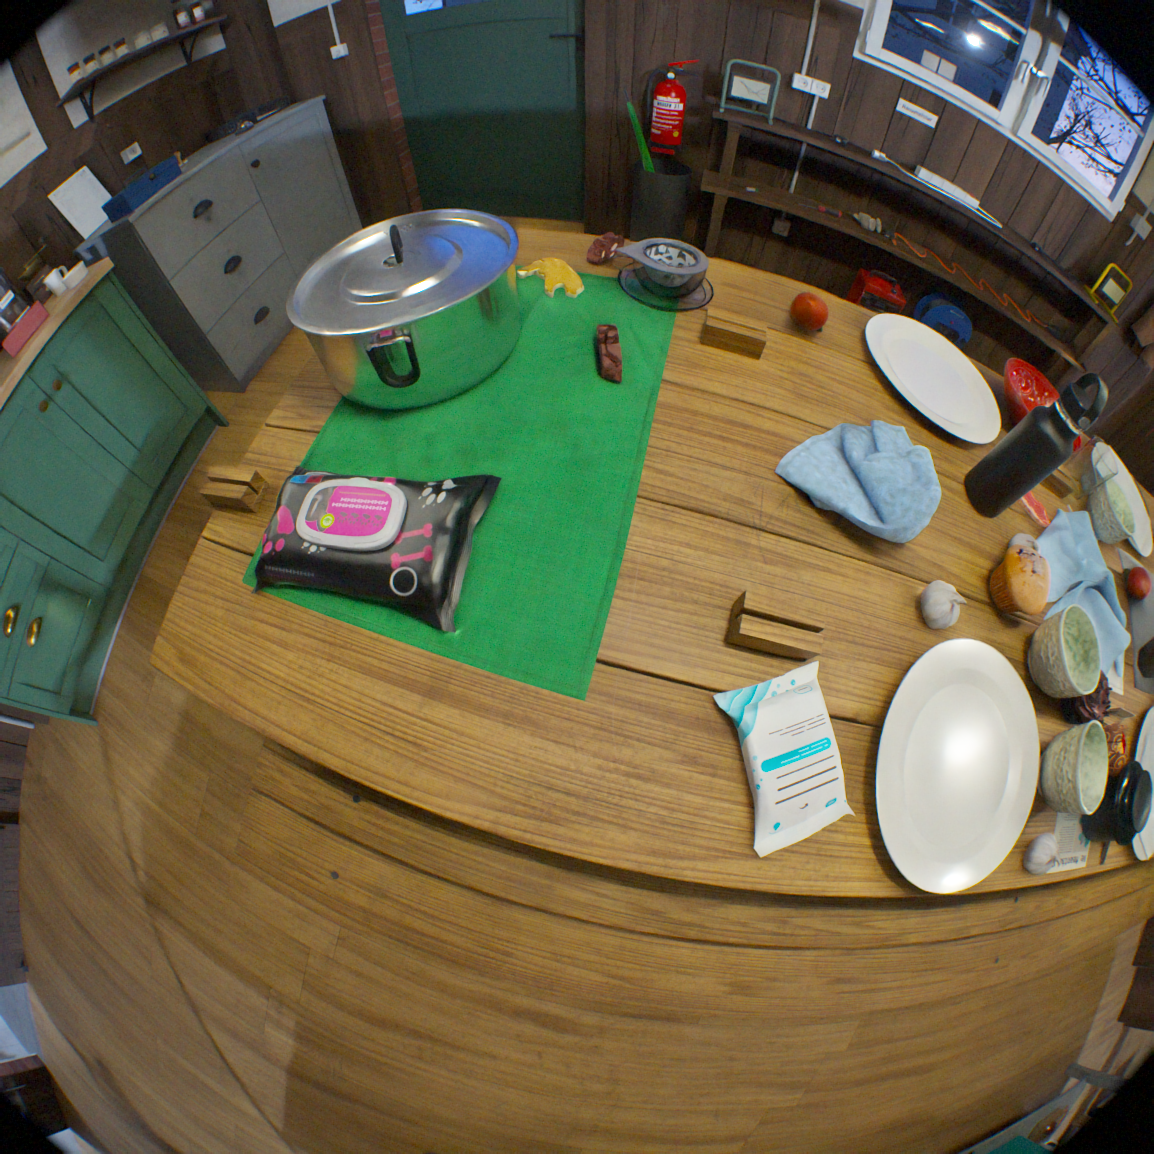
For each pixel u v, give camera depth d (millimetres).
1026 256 982
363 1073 716
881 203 1207
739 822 346
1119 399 1144
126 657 1177
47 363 654
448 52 1094
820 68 773
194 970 795
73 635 972
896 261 1422
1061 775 270
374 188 1782
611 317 561
